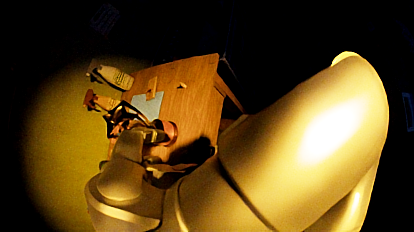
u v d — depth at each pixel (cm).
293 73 110.6
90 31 43.9
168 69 51.1
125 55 66.8
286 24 126.8
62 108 37.3
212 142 48.4
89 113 51.0
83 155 46.7
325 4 102.3
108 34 53.9
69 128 40.7
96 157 53.6
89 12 39.2
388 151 37.4
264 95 119.5
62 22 27.5
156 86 51.6
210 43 81.5
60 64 33.5
